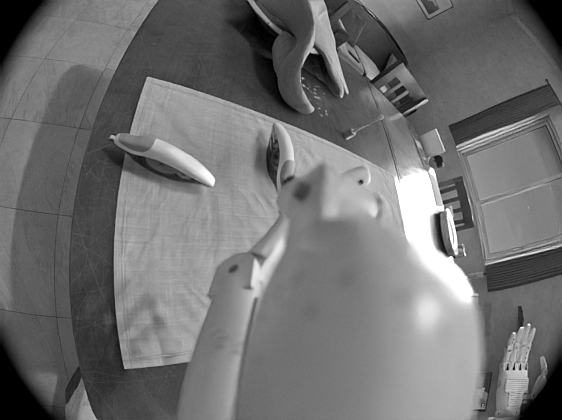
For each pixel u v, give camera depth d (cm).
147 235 20.2
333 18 68.3
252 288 6.2
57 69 61.4
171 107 25.2
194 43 30.2
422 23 197.8
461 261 208.4
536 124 143.1
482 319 172.6
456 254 96.7
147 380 15.4
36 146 54.6
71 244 14.9
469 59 198.9
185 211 23.6
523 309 135.7
